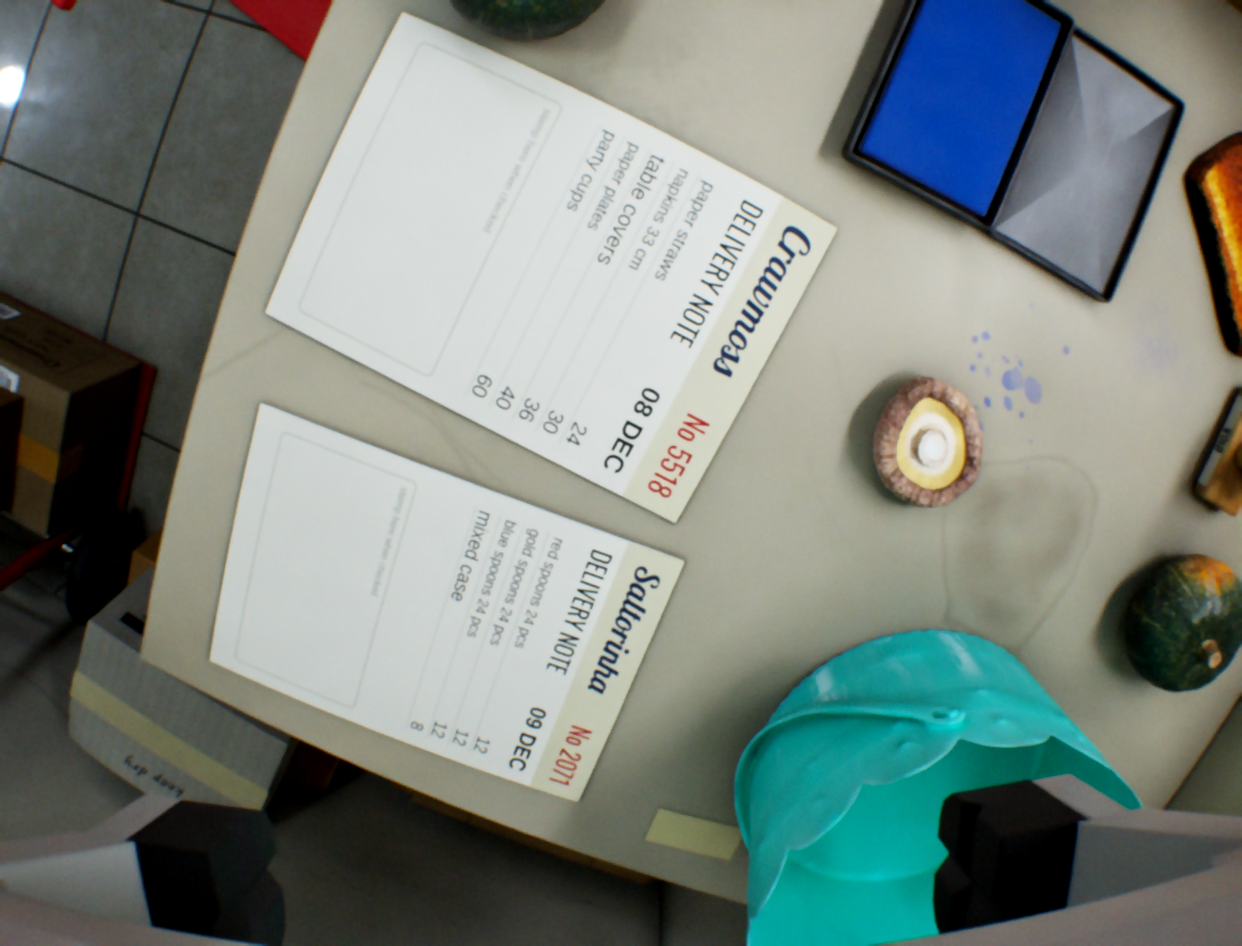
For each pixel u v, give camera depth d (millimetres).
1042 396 403
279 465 423
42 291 1317
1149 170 368
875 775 331
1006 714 340
